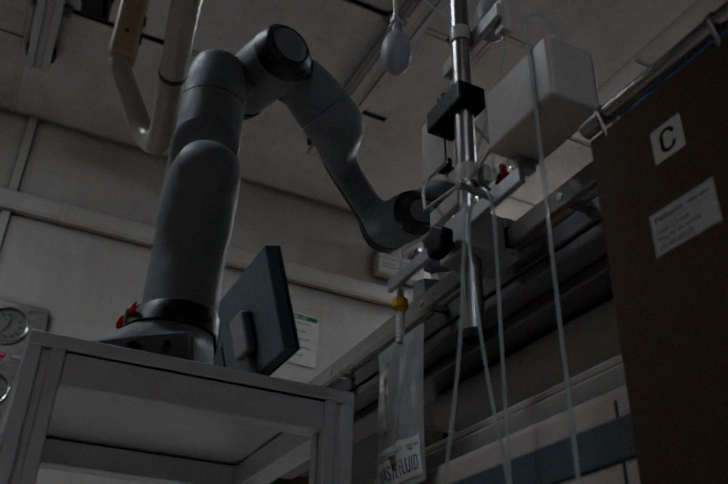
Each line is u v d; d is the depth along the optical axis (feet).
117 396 2.889
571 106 2.542
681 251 1.835
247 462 3.953
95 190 13.553
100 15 3.271
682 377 1.740
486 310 3.281
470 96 3.320
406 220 4.968
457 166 3.190
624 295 1.970
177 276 3.693
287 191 15.320
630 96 2.140
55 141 13.623
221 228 3.855
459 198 3.122
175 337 3.503
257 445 3.814
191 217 3.775
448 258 3.003
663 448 1.738
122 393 2.873
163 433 3.688
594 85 2.612
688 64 1.970
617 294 1.994
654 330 1.850
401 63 3.936
